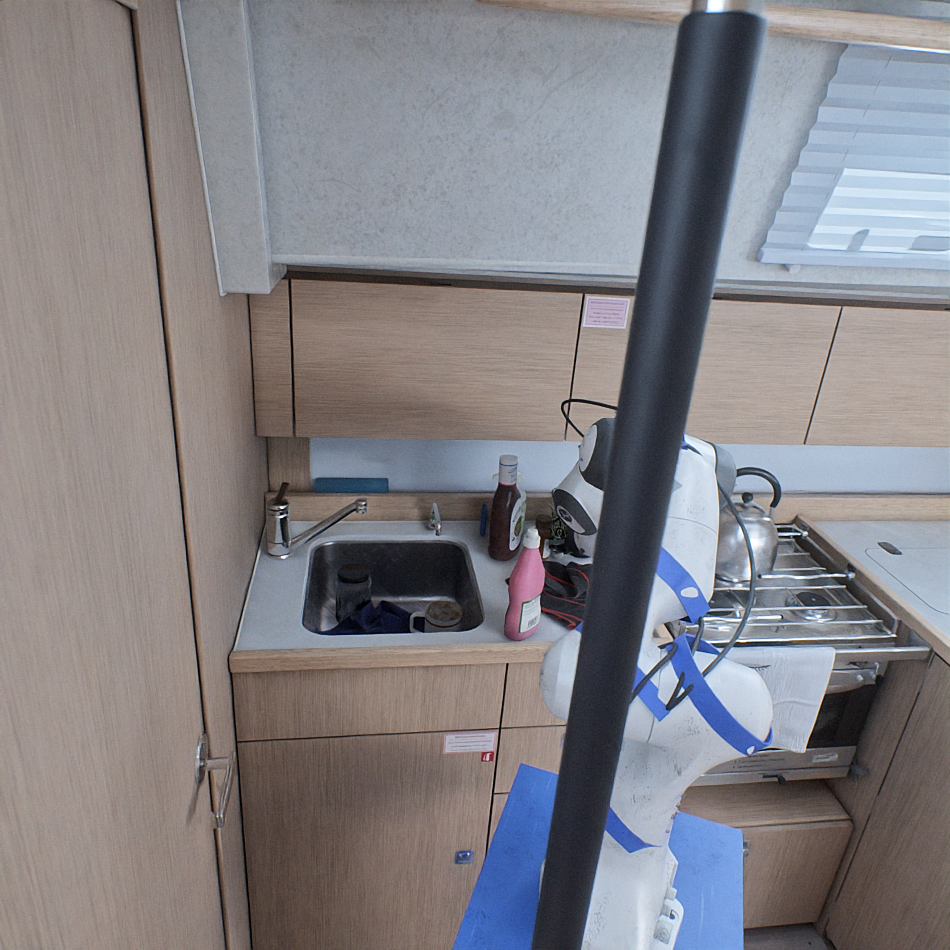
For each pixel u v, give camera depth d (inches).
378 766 56.48
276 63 38.97
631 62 40.33
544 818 42.09
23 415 19.56
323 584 68.12
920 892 60.29
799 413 69.02
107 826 26.48
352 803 57.68
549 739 57.91
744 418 68.38
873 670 62.86
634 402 15.63
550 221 46.98
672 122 13.61
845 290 66.07
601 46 39.61
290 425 62.29
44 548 20.93
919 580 68.06
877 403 69.80
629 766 33.55
